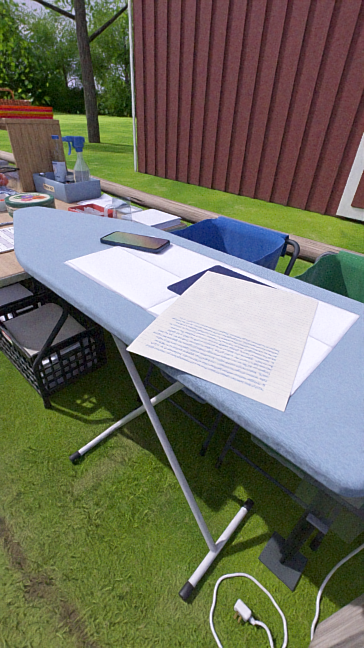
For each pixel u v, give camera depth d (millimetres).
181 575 915
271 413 331
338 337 447
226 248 1214
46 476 1140
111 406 1417
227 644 799
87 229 795
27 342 1484
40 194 1303
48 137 1556
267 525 1036
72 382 1523
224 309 493
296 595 887
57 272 585
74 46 42794
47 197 1267
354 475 277
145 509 1062
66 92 43011
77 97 45866
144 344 419
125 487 1120
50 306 1656
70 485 1117
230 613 847
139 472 1169
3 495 1077
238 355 403
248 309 496
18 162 1506
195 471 1180
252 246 1131
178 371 388
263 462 1224
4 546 955
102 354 1595
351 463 287
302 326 466
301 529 802
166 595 875
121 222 855
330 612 859
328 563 955
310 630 826
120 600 862
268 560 948
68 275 577
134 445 1261
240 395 350
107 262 627
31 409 1386
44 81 42597
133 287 544
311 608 865
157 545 975
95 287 543
